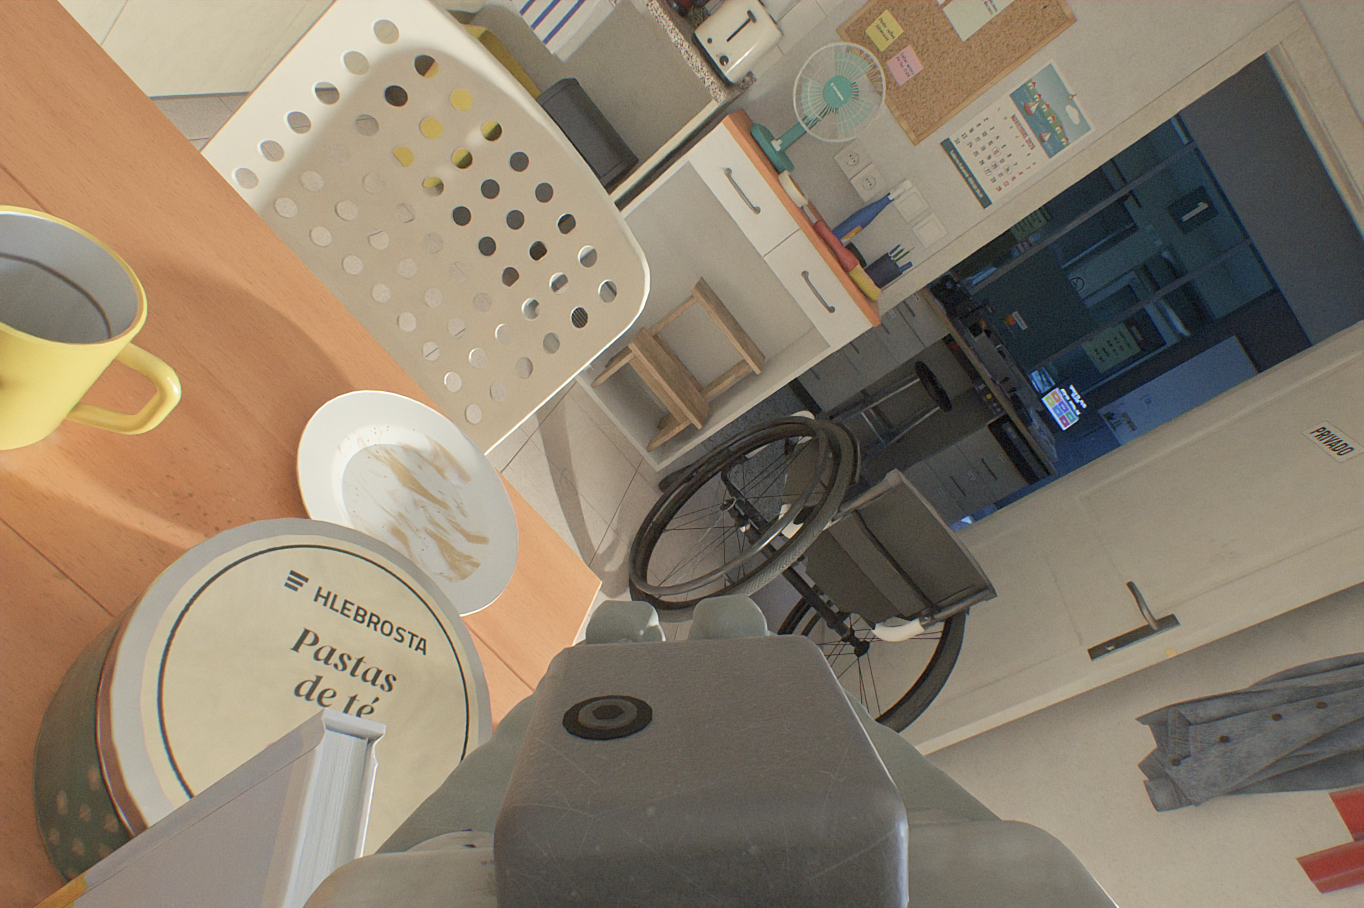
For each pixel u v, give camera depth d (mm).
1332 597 1843
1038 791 1968
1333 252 3971
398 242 982
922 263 2416
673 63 2313
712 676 79
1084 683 1925
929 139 2270
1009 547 2552
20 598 363
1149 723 1754
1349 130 2059
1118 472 2479
